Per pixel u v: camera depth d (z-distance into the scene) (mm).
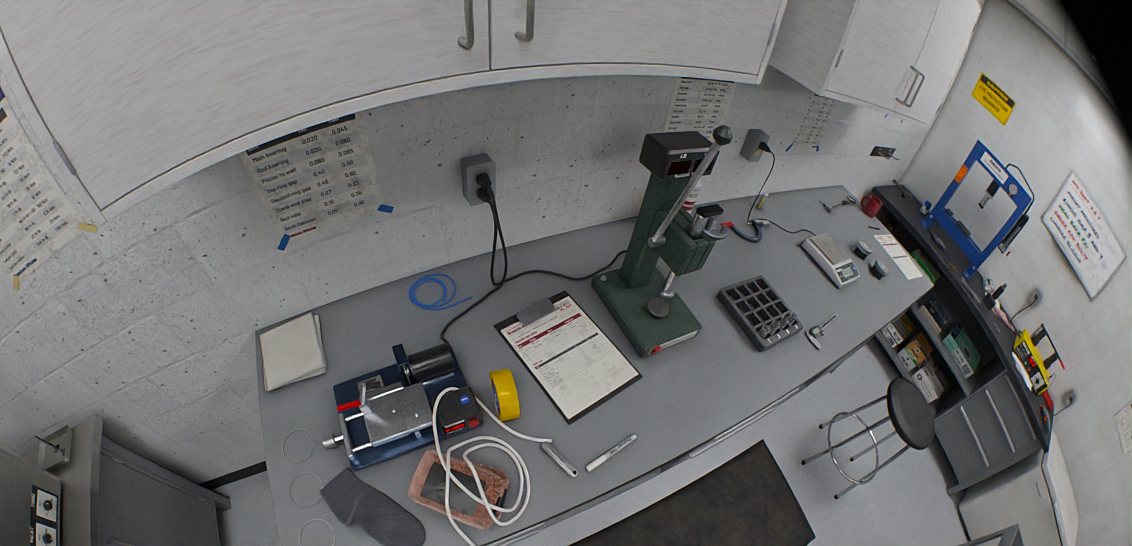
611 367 930
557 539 1569
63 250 524
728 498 1607
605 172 1025
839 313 1030
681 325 941
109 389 891
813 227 1258
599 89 785
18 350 592
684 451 825
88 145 250
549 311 1010
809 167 1288
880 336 1903
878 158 1379
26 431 783
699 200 1266
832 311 1034
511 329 987
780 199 1339
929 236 1365
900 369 1780
